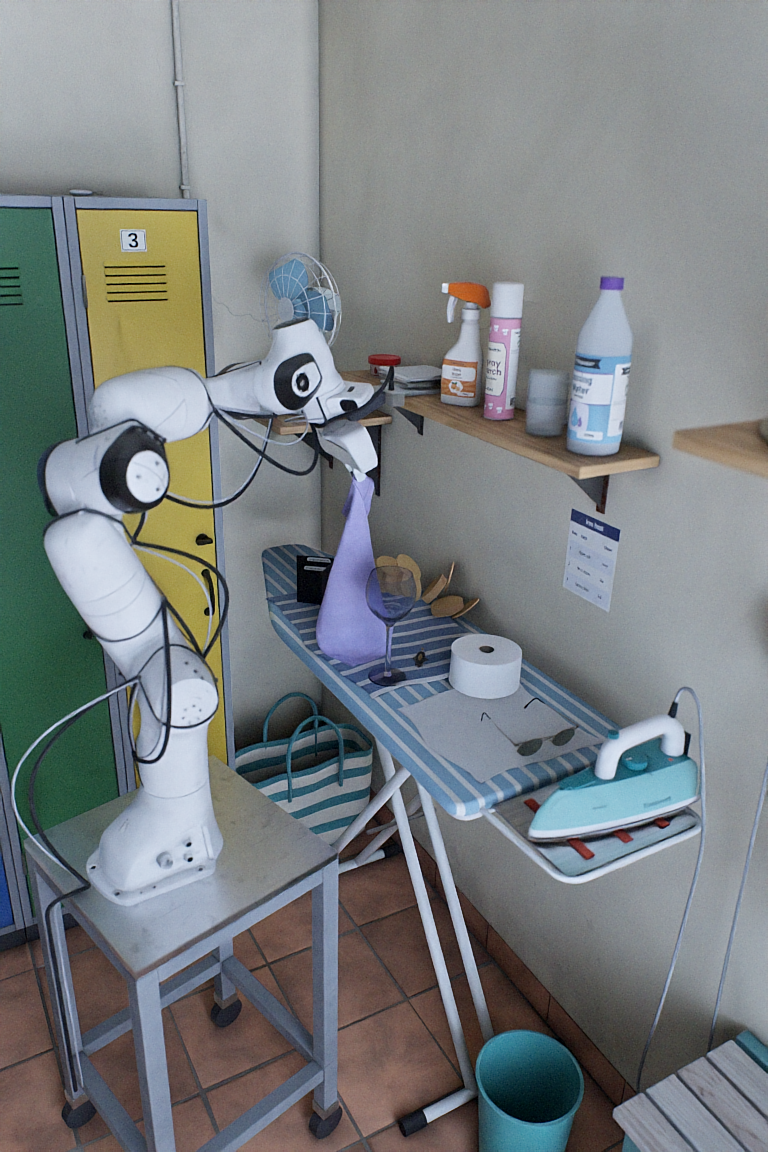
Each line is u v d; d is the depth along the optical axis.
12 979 2.113
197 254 1.810
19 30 1.877
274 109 2.186
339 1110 1.781
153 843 1.402
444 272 1.880
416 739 1.539
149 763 1.333
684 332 1.352
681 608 1.456
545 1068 1.744
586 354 1.365
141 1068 1.360
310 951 2.216
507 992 2.115
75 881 1.429
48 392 1.764
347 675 1.736
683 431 0.907
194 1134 1.778
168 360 1.858
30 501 1.823
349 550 1.730
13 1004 2.048
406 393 1.818
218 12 2.049
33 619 1.915
